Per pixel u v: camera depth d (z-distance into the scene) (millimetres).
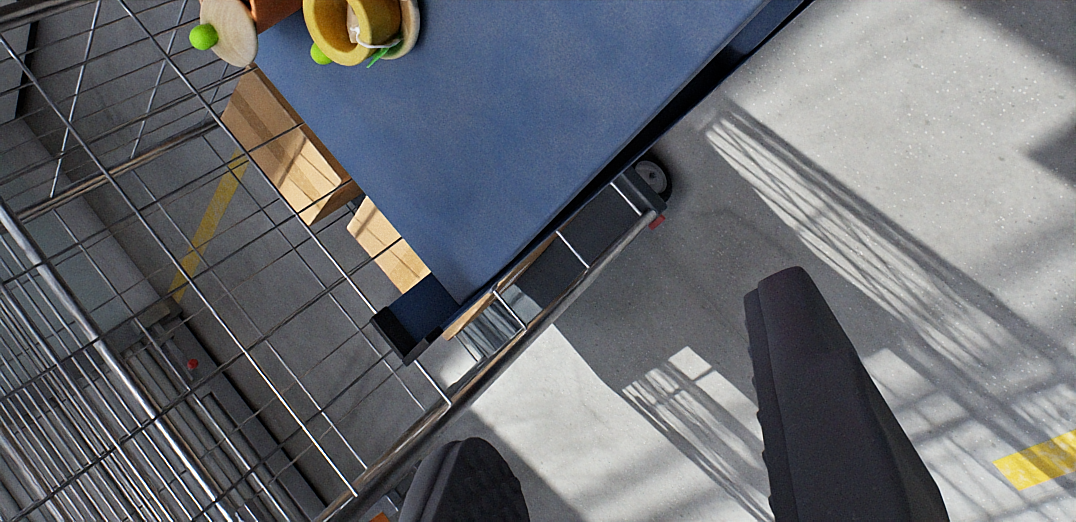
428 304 581
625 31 434
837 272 1574
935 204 1425
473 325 1944
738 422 1836
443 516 147
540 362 2139
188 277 1094
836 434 108
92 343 1000
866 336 1586
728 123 1596
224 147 2636
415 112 546
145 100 2814
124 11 2695
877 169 1462
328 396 2803
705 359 1828
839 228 1541
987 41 1293
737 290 1717
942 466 1590
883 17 1368
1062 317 1371
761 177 1596
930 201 1428
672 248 1774
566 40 457
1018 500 1526
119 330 3060
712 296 1758
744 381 1788
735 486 1906
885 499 94
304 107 611
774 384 124
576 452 2180
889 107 1413
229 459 3015
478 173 532
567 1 448
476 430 2396
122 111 2931
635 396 1988
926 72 1359
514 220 528
